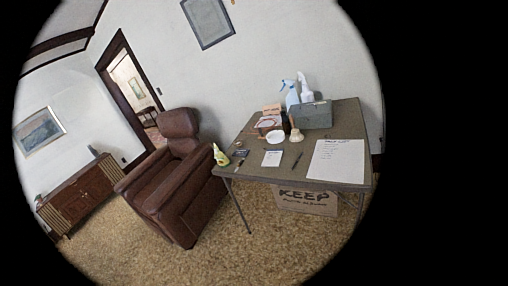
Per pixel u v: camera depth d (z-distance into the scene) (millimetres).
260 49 1192
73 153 2636
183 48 1593
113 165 2700
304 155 766
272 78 1260
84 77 2834
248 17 1111
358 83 917
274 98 1340
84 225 2348
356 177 530
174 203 1203
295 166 735
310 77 1091
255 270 980
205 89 1720
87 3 1682
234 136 1849
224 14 1179
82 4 1639
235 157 1014
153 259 1382
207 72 1588
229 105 1652
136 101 6055
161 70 1953
